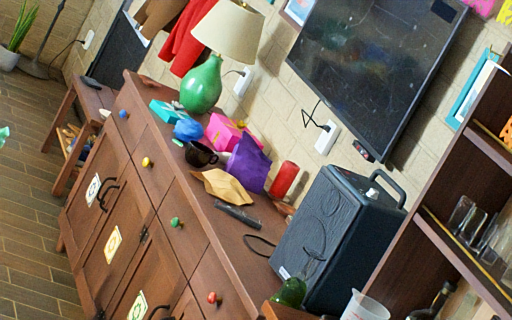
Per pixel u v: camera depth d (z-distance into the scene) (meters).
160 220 3.750
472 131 2.745
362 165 3.646
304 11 4.407
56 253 4.746
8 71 6.770
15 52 6.767
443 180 2.822
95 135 6.243
